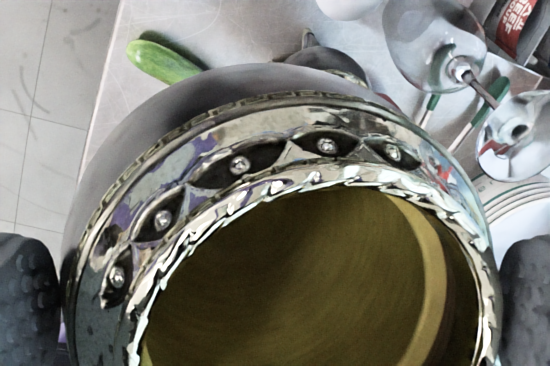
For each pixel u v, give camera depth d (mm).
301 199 162
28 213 1630
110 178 90
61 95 1419
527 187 570
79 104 1442
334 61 433
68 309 85
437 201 80
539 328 84
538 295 83
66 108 1443
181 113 91
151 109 100
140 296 73
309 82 96
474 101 586
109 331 79
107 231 82
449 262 100
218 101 90
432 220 88
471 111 594
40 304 95
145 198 81
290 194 75
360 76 436
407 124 91
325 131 83
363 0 440
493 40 501
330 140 82
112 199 83
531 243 89
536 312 85
